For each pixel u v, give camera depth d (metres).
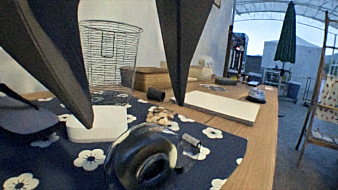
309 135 1.180
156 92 0.423
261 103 0.539
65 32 0.070
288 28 2.411
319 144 1.143
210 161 0.195
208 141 0.248
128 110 0.339
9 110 0.201
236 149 0.229
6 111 0.195
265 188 0.150
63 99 0.063
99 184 0.132
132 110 0.343
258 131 0.302
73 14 0.084
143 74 0.490
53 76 0.055
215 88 0.736
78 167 0.148
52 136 0.190
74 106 0.067
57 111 0.273
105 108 0.268
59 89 0.059
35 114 0.209
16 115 0.191
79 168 0.146
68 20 0.076
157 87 0.552
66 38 0.071
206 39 1.476
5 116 0.178
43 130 0.175
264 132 0.299
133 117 0.306
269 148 0.237
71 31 0.078
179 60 0.073
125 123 0.224
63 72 0.062
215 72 1.829
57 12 0.064
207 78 0.976
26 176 0.113
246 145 0.242
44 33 0.051
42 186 0.110
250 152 0.224
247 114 0.368
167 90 0.585
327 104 1.170
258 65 5.011
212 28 1.539
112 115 0.243
